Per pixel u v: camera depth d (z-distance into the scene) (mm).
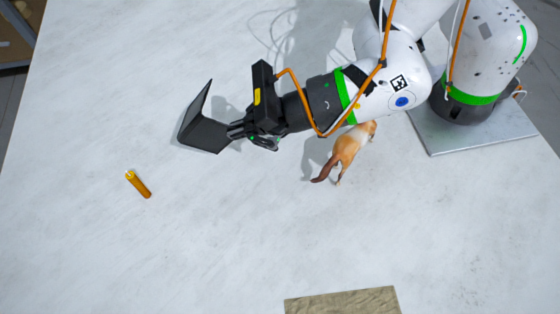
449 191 768
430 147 817
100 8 1172
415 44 574
